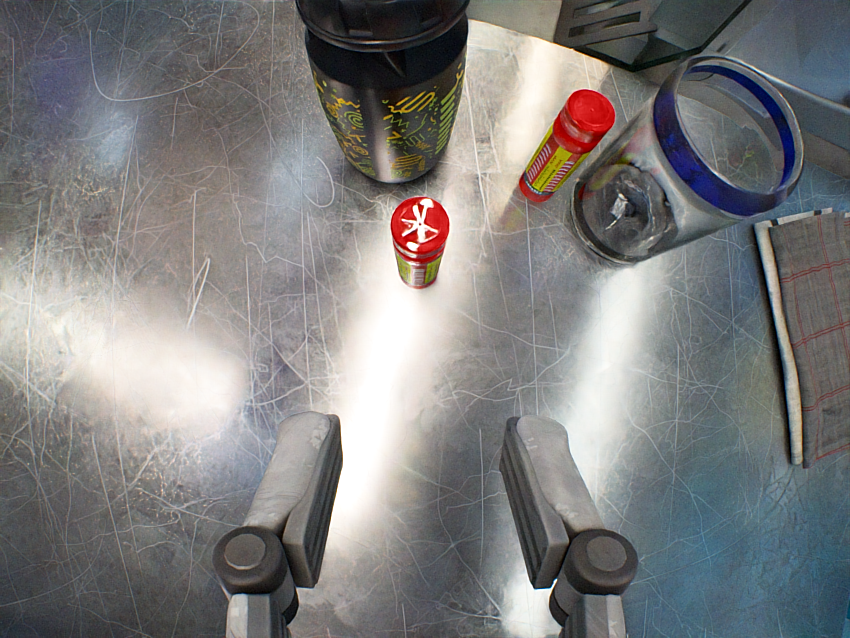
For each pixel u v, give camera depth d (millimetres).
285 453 84
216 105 285
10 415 267
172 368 274
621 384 281
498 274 283
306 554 67
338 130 213
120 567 264
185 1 290
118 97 284
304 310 278
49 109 282
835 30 256
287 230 281
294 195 282
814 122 272
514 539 274
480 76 291
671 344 283
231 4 291
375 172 253
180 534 267
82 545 263
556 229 285
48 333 272
